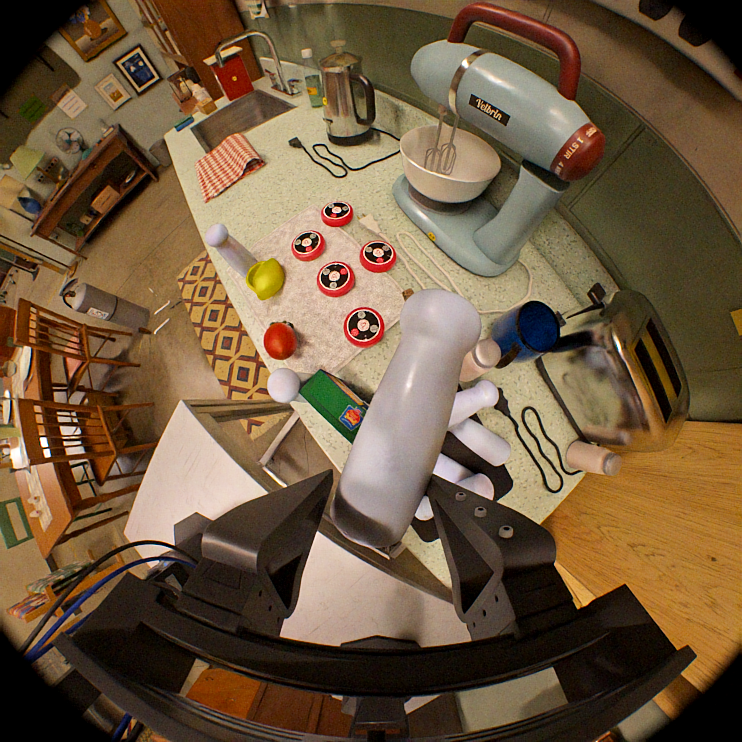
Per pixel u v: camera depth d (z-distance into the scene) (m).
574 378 0.295
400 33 0.223
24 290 1.603
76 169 0.876
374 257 0.392
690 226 0.136
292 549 0.076
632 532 0.210
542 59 0.139
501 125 0.172
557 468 0.356
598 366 0.241
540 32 0.073
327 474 0.112
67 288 0.677
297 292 0.400
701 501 0.139
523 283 0.409
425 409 0.095
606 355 0.223
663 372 0.195
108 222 1.611
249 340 1.323
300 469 1.217
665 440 0.182
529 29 0.076
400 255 0.411
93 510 1.115
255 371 1.296
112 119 0.882
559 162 0.161
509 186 0.364
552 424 0.369
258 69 0.609
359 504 0.095
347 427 0.247
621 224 0.235
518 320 0.285
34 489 0.447
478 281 0.410
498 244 0.340
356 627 0.290
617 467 0.250
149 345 1.332
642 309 0.209
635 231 0.219
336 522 0.100
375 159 0.463
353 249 0.416
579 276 0.362
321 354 0.389
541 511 0.344
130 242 1.517
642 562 0.158
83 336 0.892
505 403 0.361
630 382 0.202
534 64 0.152
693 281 0.167
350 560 0.316
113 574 0.097
